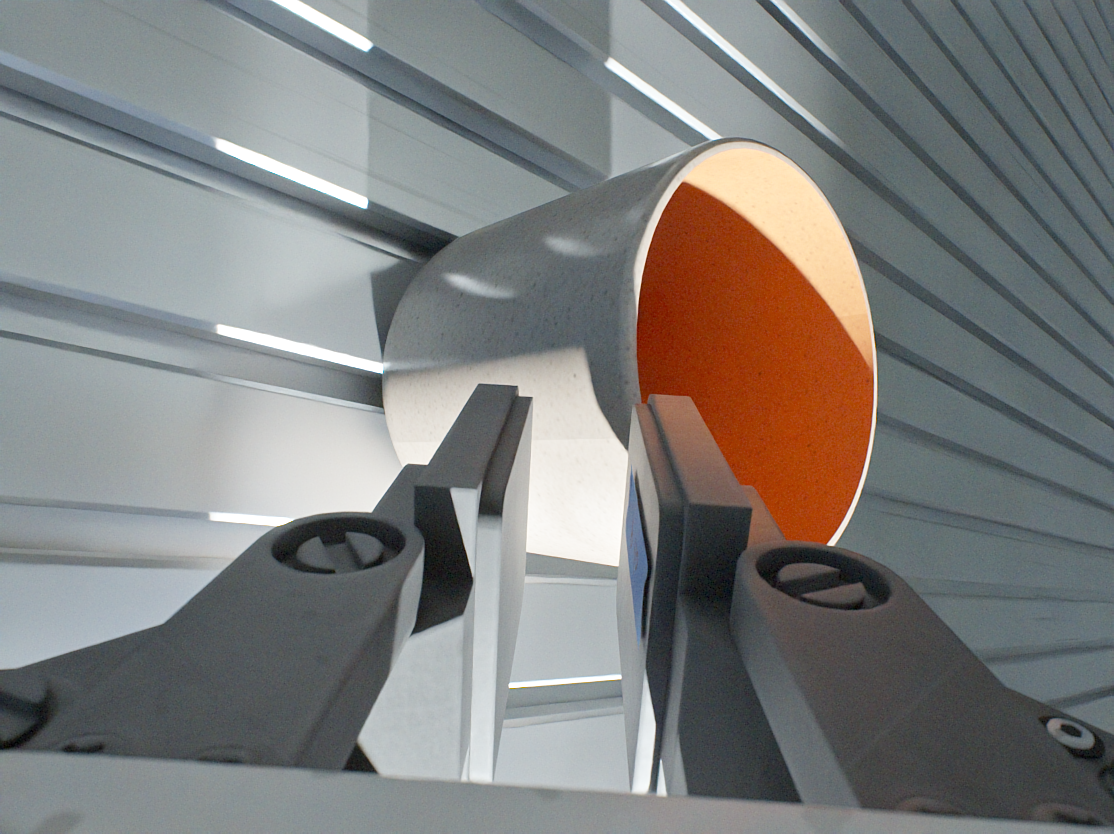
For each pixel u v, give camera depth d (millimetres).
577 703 216
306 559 52
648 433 81
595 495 119
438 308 146
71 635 127
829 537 143
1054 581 500
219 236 146
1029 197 496
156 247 138
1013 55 485
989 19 456
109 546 141
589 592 209
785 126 290
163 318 139
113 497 132
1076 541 567
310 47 172
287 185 161
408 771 55
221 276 146
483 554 61
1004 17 483
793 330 170
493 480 64
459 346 137
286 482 153
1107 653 586
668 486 65
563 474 122
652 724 65
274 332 152
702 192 153
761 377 179
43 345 126
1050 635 490
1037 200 508
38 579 124
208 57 146
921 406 366
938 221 390
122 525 143
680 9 250
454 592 59
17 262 124
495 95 193
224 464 145
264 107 153
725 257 172
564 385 115
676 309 192
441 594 58
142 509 135
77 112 139
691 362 194
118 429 133
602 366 109
